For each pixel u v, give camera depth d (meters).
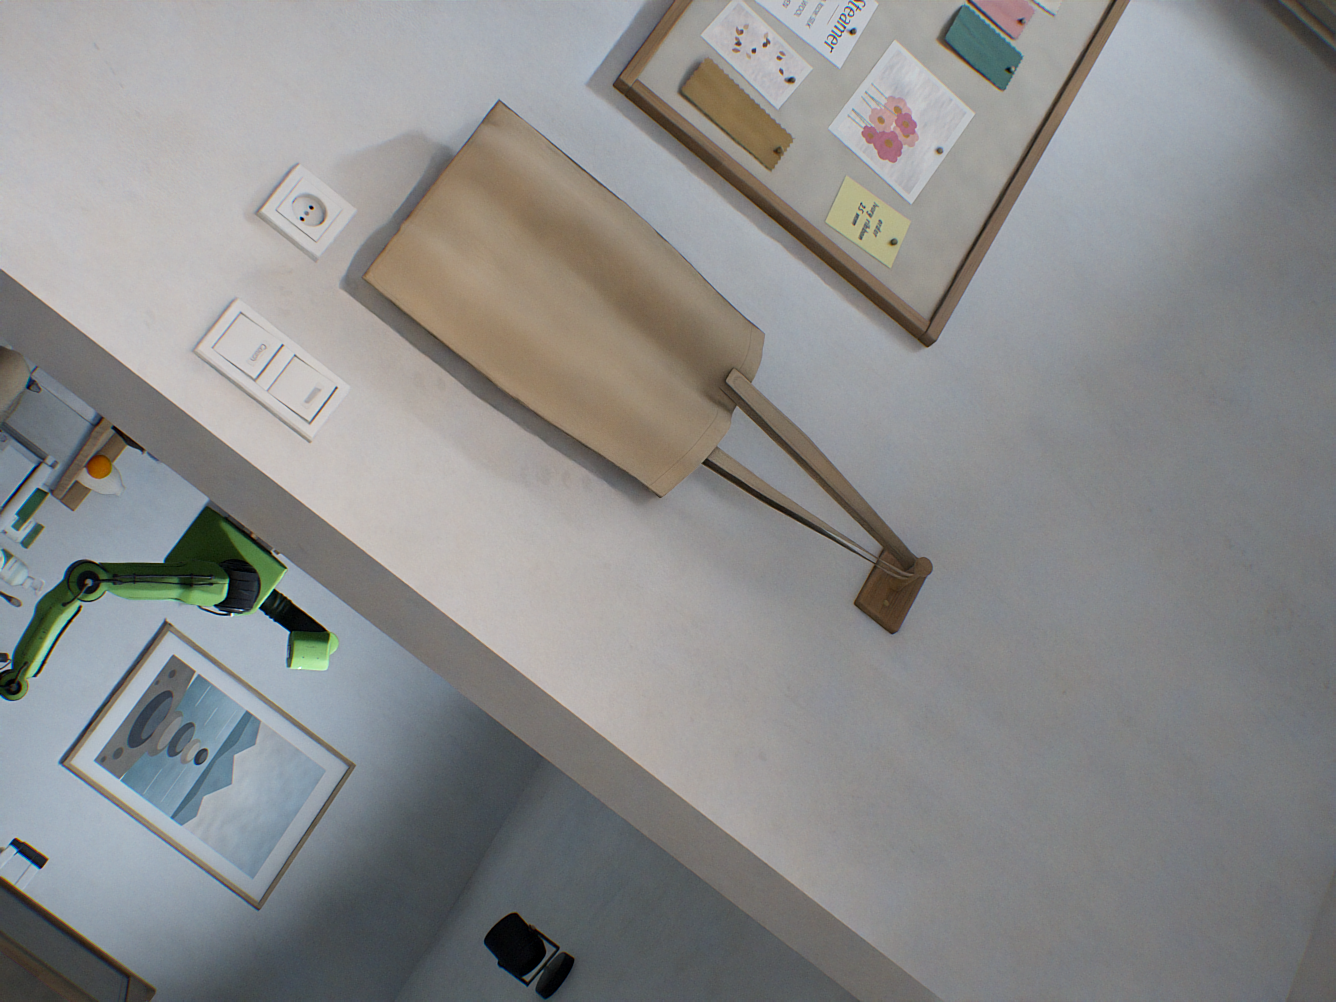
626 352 2.693
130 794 6.855
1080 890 2.789
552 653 2.587
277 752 7.096
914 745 2.756
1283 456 3.179
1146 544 3.018
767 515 2.775
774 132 2.959
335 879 7.052
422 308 2.601
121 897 6.752
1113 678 2.920
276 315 2.579
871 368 2.919
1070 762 2.847
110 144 2.561
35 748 6.789
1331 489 3.197
